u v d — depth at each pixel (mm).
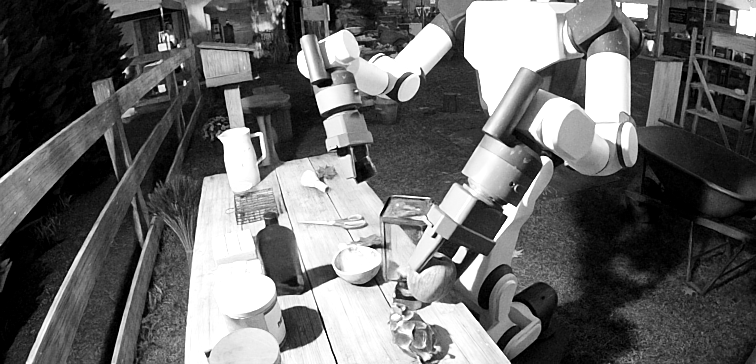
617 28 666
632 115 4076
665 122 2459
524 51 797
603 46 672
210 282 976
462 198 495
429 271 511
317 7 4654
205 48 1971
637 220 2399
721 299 1612
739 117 4491
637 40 703
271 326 735
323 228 1197
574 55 799
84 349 1626
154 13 8986
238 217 1287
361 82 895
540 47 774
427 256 505
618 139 601
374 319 839
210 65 2012
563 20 762
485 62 900
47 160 1128
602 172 624
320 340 789
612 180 2992
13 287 2008
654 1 3404
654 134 2217
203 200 1419
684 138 2165
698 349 1384
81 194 3394
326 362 735
